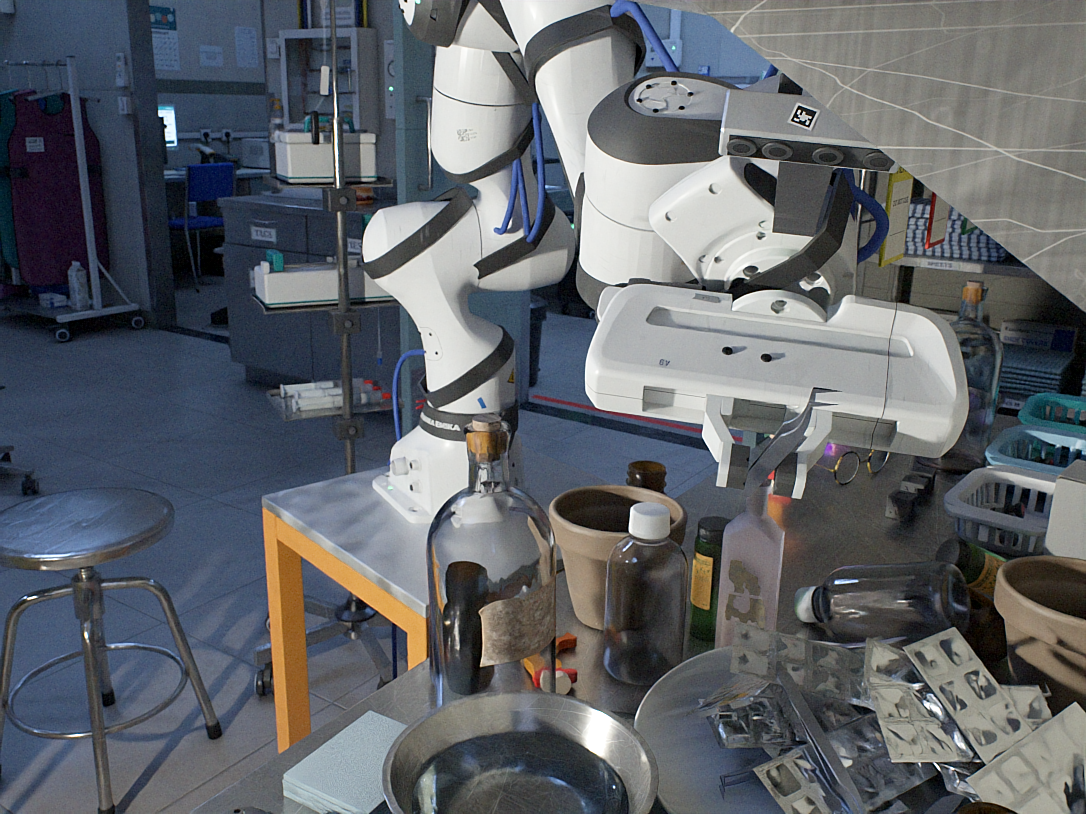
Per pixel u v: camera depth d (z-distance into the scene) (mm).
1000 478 1101
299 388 2374
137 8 5292
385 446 3870
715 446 528
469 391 1205
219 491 3396
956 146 231
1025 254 228
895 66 234
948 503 1015
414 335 3702
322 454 3769
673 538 807
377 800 608
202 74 7607
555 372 4987
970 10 223
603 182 646
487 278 1182
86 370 4861
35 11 5729
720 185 553
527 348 4414
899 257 692
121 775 1966
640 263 677
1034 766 594
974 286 1180
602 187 650
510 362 1230
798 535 1037
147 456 3714
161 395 4477
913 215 2779
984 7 221
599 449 3882
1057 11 214
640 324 561
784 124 495
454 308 1173
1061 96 217
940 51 228
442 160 1111
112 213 5749
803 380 531
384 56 4281
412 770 592
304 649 1382
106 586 1912
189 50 7480
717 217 570
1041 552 988
